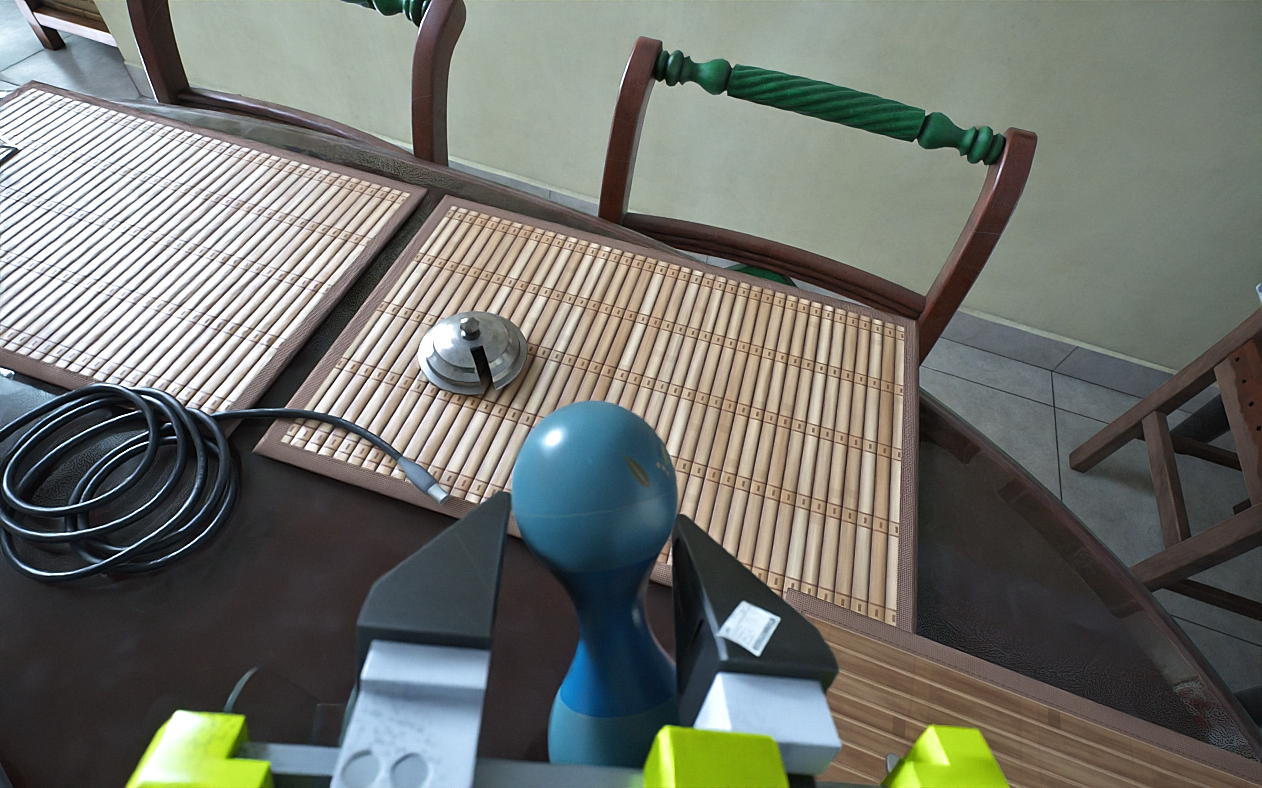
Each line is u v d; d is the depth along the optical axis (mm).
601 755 160
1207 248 1253
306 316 512
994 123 1214
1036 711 379
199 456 427
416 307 527
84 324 490
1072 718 379
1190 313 1362
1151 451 1197
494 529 163
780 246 748
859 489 460
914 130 639
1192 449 1279
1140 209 1241
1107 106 1132
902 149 1308
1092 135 1174
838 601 410
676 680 173
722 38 1265
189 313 504
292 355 489
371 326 511
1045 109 1168
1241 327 1080
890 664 387
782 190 1469
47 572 377
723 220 1584
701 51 1297
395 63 1564
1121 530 1335
